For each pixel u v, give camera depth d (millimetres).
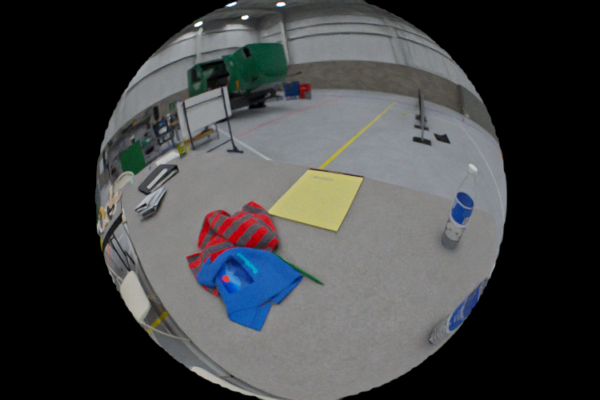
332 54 11615
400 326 262
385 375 154
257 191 719
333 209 578
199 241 500
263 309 344
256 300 360
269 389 164
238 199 691
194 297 364
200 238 506
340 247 466
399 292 332
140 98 6700
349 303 339
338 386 165
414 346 201
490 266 227
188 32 6318
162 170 1003
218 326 305
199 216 632
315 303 351
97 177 4189
